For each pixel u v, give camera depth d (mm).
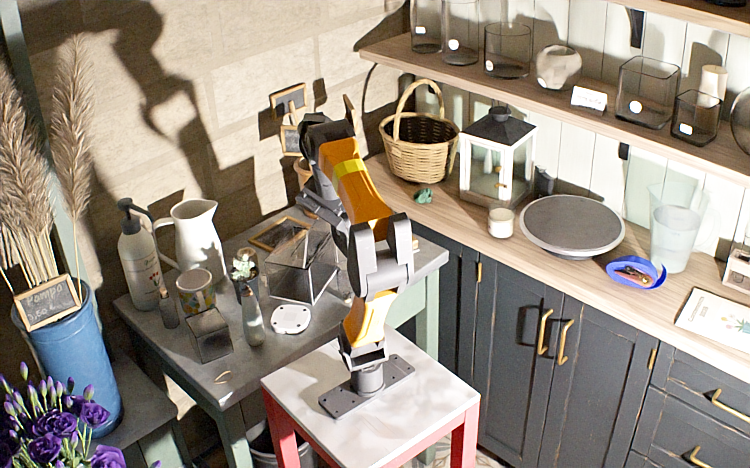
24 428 1234
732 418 1449
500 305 1888
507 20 1860
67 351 1364
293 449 1531
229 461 1591
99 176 1590
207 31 1657
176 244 1706
